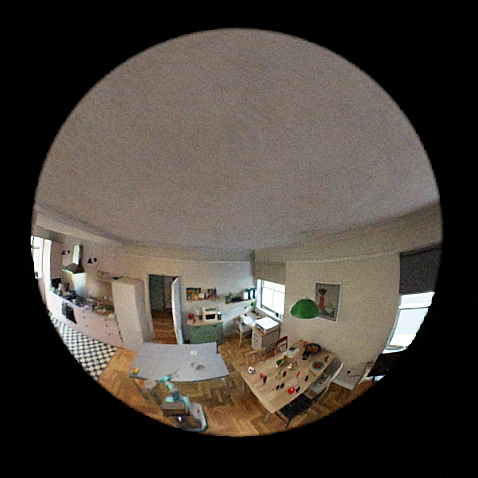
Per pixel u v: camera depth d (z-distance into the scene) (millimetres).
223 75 62
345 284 1029
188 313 2250
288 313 1866
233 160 276
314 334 1170
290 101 100
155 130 145
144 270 2060
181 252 2581
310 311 839
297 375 546
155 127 138
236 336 2412
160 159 236
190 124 156
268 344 1688
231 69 51
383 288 494
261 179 358
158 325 2279
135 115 88
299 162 259
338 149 172
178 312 1832
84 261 1155
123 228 968
